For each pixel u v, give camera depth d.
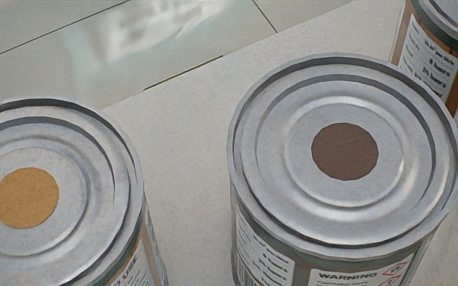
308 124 0.325
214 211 0.430
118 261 0.294
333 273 0.304
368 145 0.318
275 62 0.488
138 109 0.470
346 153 0.316
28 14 1.561
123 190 0.304
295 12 1.548
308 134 0.322
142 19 1.545
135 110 0.469
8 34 1.532
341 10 0.512
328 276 0.307
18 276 0.289
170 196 0.436
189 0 1.571
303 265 0.305
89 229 0.300
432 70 0.381
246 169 0.309
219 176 0.443
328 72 0.335
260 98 0.328
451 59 0.364
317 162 0.314
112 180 0.312
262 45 0.496
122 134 0.319
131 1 1.573
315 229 0.294
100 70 1.475
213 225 0.425
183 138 0.457
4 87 1.457
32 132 0.326
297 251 0.296
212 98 0.473
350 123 0.324
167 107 0.470
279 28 1.525
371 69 0.336
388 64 0.337
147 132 0.460
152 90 0.477
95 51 1.501
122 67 1.478
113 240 0.296
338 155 0.316
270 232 0.295
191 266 0.412
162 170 0.445
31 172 0.314
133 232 0.295
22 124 0.328
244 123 0.327
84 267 0.287
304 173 0.312
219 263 0.413
